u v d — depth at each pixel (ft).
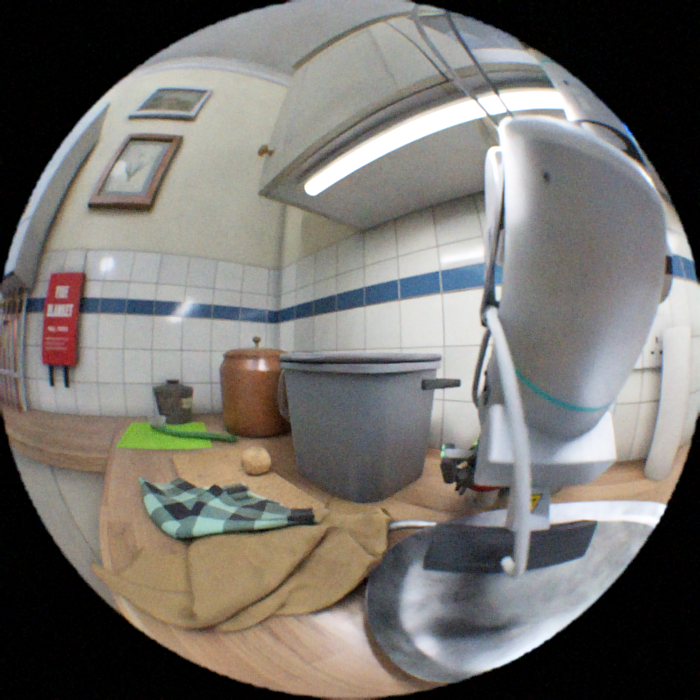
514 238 0.288
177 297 2.412
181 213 2.364
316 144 1.104
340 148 1.145
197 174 2.416
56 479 0.548
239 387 1.933
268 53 1.985
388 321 2.044
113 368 1.861
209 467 1.245
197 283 2.574
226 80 2.201
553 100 0.305
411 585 0.468
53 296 1.131
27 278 0.608
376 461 1.008
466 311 1.584
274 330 3.277
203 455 1.407
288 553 0.541
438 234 1.715
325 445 1.140
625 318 0.166
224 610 0.268
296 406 1.291
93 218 1.478
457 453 0.763
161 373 2.274
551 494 0.769
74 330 1.412
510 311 0.351
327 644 0.246
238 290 2.937
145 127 1.561
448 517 0.838
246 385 1.933
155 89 1.142
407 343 1.915
